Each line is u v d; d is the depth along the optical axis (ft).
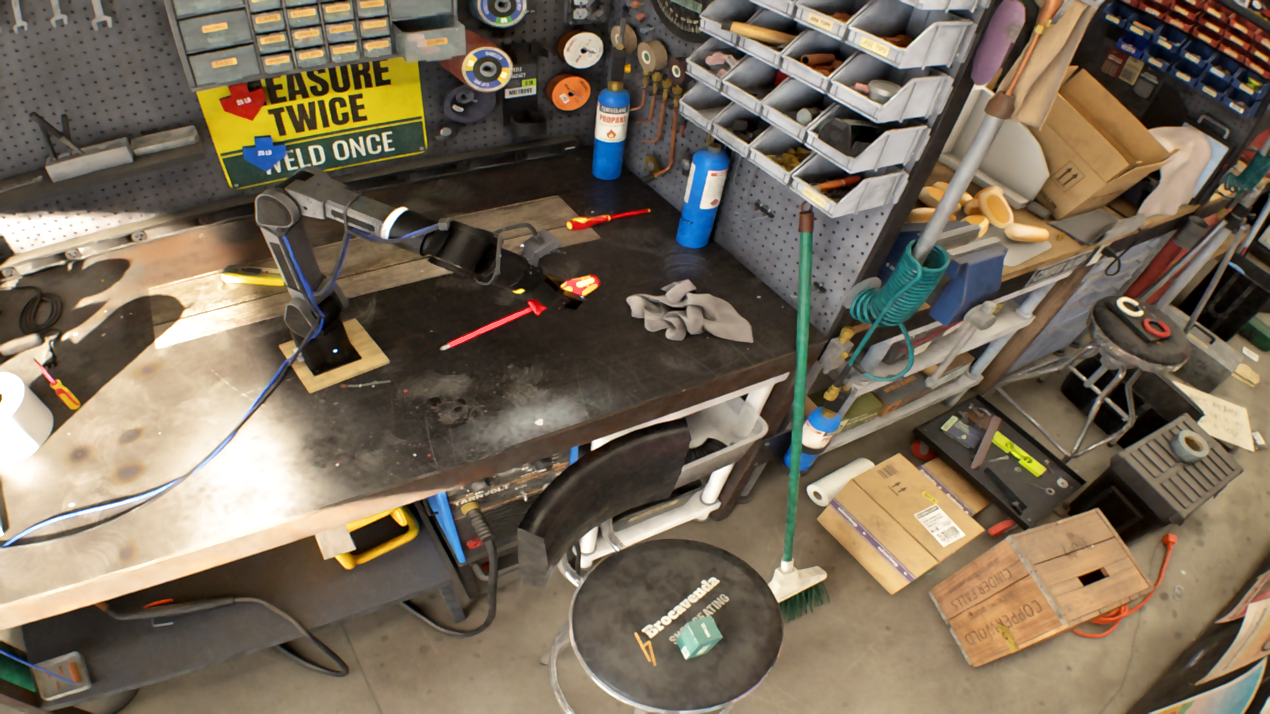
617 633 3.539
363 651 5.471
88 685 3.784
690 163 4.901
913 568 5.789
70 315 4.049
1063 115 5.369
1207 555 6.636
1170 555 6.638
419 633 5.644
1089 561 4.957
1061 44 2.516
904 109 2.918
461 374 3.955
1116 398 7.647
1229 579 6.387
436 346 4.104
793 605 5.817
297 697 5.105
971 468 6.860
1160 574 6.432
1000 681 5.589
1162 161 5.404
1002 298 5.723
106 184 4.244
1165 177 5.694
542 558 3.124
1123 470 6.089
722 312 4.465
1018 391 8.375
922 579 6.360
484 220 5.092
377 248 4.756
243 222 4.893
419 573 4.790
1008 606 5.178
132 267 4.438
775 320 4.513
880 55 2.732
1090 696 5.447
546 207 5.279
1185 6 5.632
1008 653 5.198
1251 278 9.120
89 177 3.818
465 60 4.334
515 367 4.028
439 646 5.576
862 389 5.802
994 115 2.802
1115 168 5.160
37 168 3.872
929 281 3.552
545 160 5.824
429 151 5.369
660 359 4.167
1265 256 11.690
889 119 2.933
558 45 5.065
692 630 3.187
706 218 4.799
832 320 4.326
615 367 4.090
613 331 4.316
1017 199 5.913
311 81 4.426
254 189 4.900
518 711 5.225
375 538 4.961
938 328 6.046
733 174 4.611
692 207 4.736
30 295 4.158
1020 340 7.477
